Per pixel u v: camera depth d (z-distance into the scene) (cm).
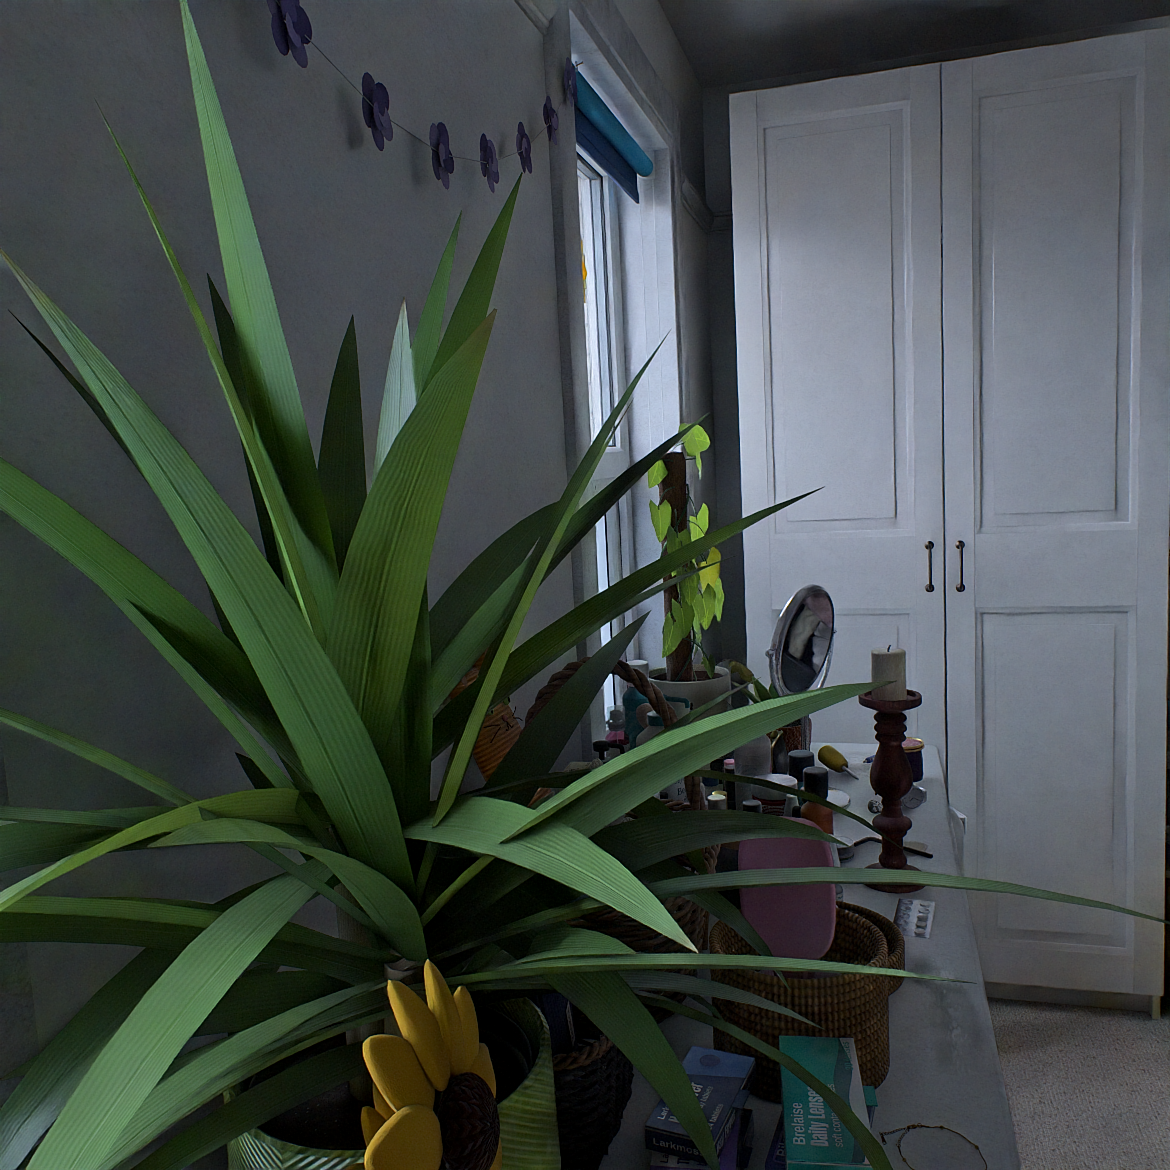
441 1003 44.9
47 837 53.5
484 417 137.8
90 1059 51.5
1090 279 244.5
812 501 268.5
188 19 42.3
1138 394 244.5
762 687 172.7
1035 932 268.2
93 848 39.8
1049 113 242.2
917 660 266.1
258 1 88.7
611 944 51.1
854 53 297.4
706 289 321.4
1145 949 260.7
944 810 148.2
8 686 62.1
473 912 58.7
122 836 42.0
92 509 68.9
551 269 167.5
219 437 82.3
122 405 33.3
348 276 102.9
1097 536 250.9
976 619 261.1
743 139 260.6
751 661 277.8
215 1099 80.5
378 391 108.6
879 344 259.0
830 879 50.2
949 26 282.0
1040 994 274.7
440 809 56.3
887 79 250.0
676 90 277.4
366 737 47.6
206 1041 79.5
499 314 144.0
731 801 148.8
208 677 58.0
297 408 52.0
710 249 324.6
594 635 181.3
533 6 157.3
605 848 65.7
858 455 263.9
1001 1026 264.5
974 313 251.8
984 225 249.3
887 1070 87.1
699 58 294.4
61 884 65.8
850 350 261.0
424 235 120.4
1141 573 249.4
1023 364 250.8
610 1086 78.4
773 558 272.6
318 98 98.0
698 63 298.1
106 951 69.5
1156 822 256.0
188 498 36.7
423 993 59.4
